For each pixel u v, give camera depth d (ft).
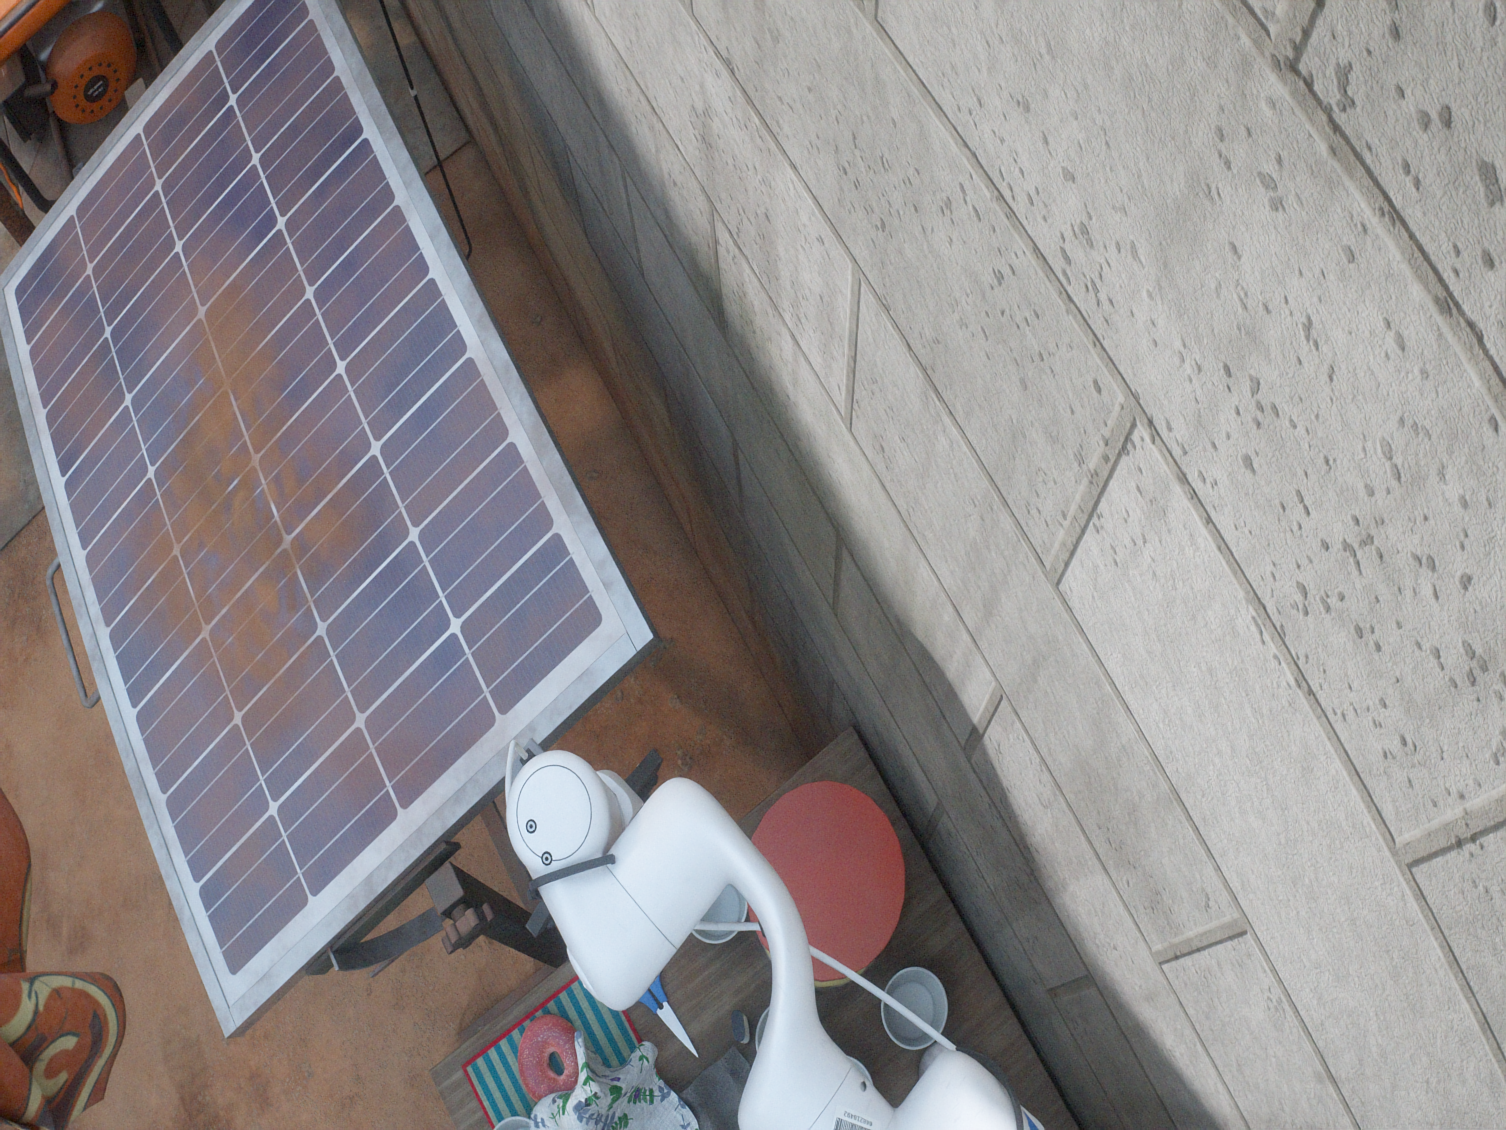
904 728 4.416
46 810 7.255
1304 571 1.565
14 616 7.600
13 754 7.351
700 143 3.280
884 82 2.066
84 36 6.822
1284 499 1.536
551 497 4.513
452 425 4.639
